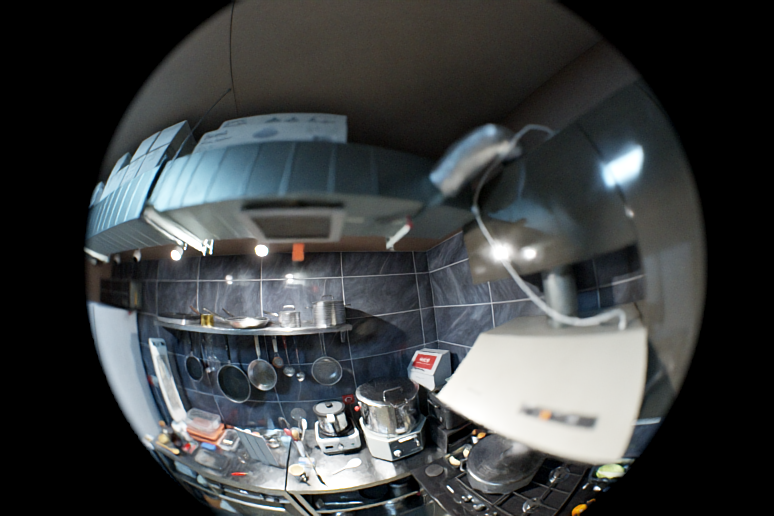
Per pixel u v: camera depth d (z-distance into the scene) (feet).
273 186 1.143
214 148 0.949
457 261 3.957
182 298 2.200
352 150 1.514
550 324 1.420
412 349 4.316
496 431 0.848
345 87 1.688
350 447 2.264
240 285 3.074
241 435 1.327
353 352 3.759
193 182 0.796
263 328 2.614
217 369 2.107
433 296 4.882
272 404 2.615
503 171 1.599
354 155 1.507
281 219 1.438
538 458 0.845
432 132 2.813
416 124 2.608
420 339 4.468
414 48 1.124
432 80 1.678
